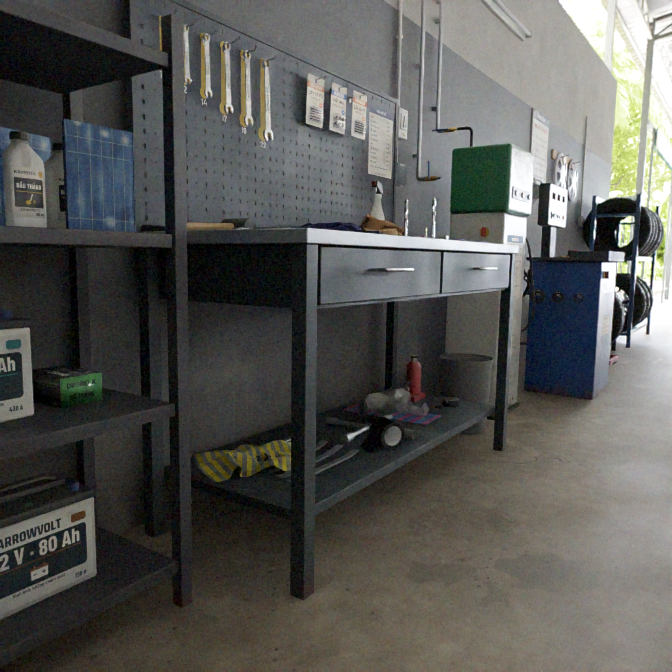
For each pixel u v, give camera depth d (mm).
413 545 1759
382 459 1908
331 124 2350
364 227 2080
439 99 3236
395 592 1509
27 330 1215
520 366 4796
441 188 3437
